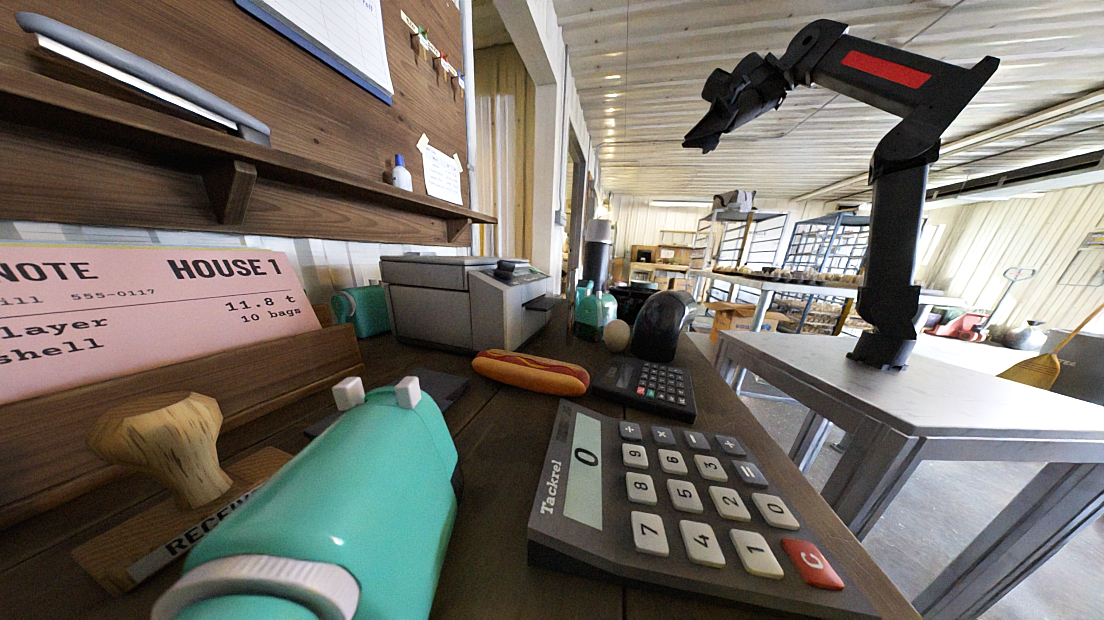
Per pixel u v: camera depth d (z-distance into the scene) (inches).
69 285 5.27
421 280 12.23
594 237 25.39
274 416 7.72
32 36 6.45
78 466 4.85
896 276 13.84
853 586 3.87
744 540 4.40
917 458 9.74
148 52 9.33
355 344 10.51
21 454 4.31
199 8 10.29
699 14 51.90
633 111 90.02
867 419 10.74
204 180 11.08
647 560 4.11
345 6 15.13
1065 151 87.51
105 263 5.73
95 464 5.03
